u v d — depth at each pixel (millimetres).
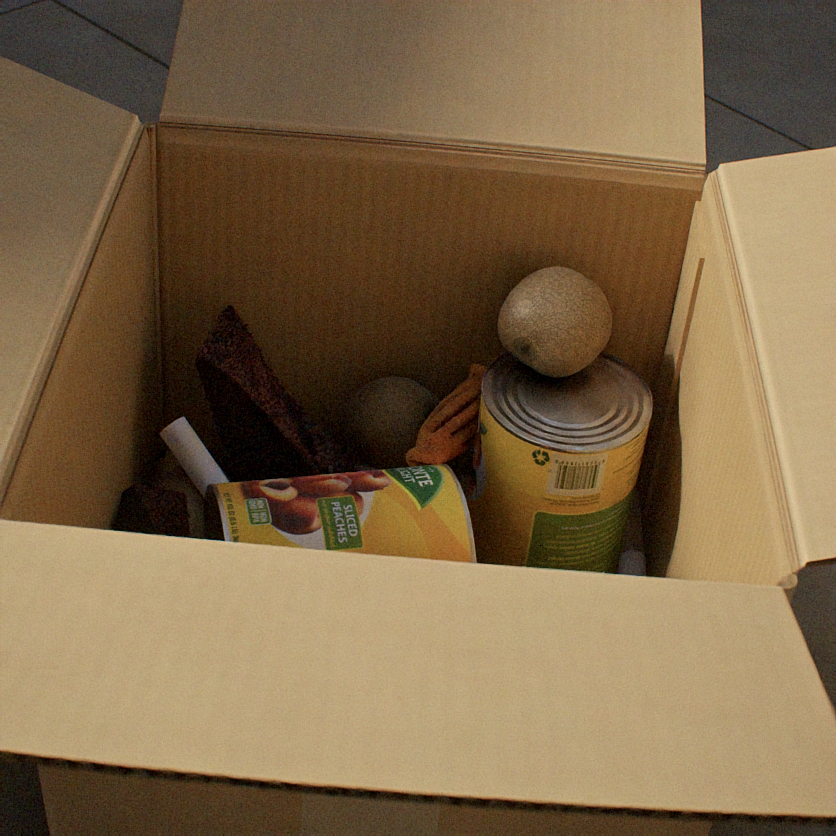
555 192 669
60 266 552
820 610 729
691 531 630
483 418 666
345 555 456
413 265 696
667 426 709
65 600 413
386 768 354
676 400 692
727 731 382
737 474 554
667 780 359
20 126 601
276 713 372
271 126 658
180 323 721
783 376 538
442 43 681
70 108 627
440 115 664
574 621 430
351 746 361
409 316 714
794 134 1108
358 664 398
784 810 350
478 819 545
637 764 364
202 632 405
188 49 671
